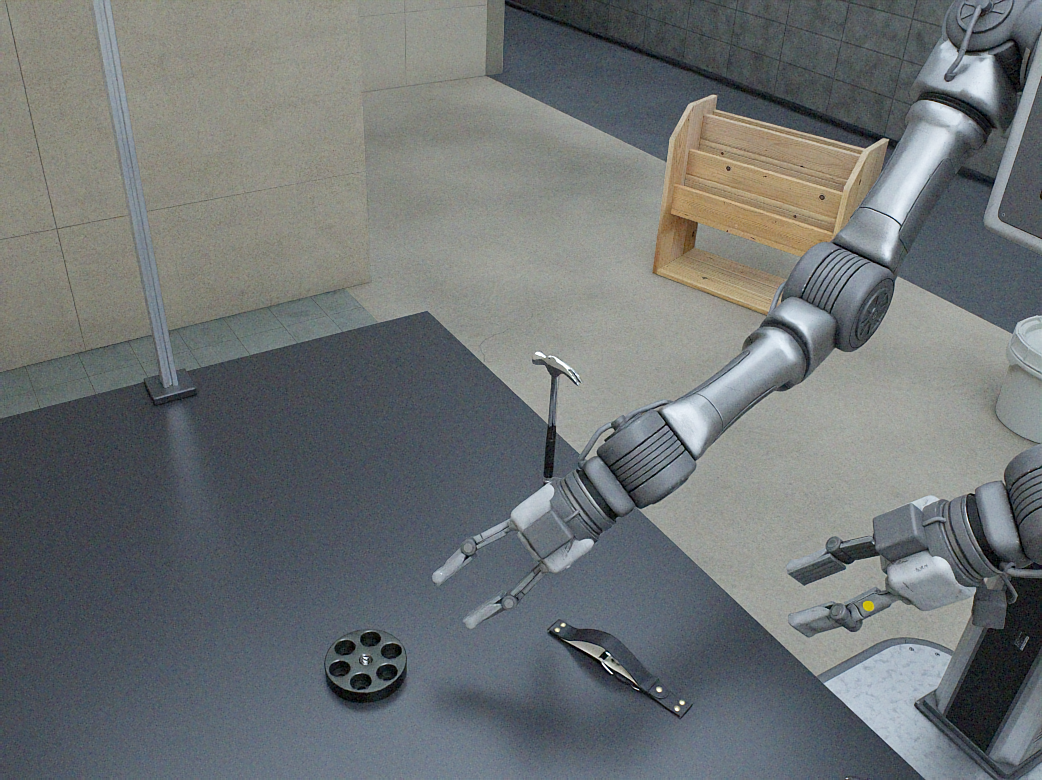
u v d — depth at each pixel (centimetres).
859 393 277.2
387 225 364.4
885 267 98.2
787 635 197.1
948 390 280.6
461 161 426.8
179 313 290.9
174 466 117.8
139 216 116.9
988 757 140.5
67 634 94.4
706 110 320.1
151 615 97.1
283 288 306.8
